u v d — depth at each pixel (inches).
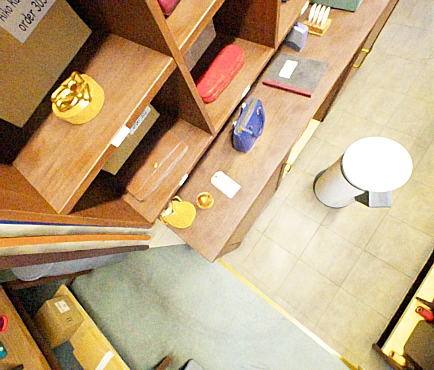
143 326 64.97
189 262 66.05
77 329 62.26
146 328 64.56
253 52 19.47
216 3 10.66
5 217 7.89
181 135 19.35
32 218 8.80
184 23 10.65
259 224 63.11
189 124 19.41
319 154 63.43
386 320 49.60
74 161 10.34
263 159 31.25
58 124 11.38
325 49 32.99
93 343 58.32
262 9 16.34
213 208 31.48
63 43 11.75
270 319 56.14
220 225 30.53
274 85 33.20
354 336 50.48
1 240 16.07
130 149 20.03
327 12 31.55
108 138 10.10
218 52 20.62
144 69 10.61
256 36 18.96
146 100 10.39
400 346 44.94
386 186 36.23
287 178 64.24
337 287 53.85
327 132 64.41
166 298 65.19
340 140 62.78
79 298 73.57
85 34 12.36
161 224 42.40
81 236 23.10
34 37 10.62
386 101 61.96
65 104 10.74
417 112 58.95
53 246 22.75
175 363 59.83
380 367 47.87
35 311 77.23
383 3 32.25
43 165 10.88
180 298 64.02
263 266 59.88
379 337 49.20
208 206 30.10
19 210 8.22
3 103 10.96
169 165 18.17
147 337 63.80
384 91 62.83
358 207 57.08
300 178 63.19
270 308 56.78
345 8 33.37
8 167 10.96
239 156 32.44
